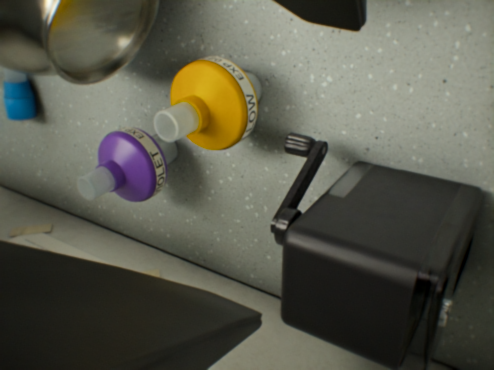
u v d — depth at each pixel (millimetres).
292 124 371
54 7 287
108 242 536
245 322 78
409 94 314
